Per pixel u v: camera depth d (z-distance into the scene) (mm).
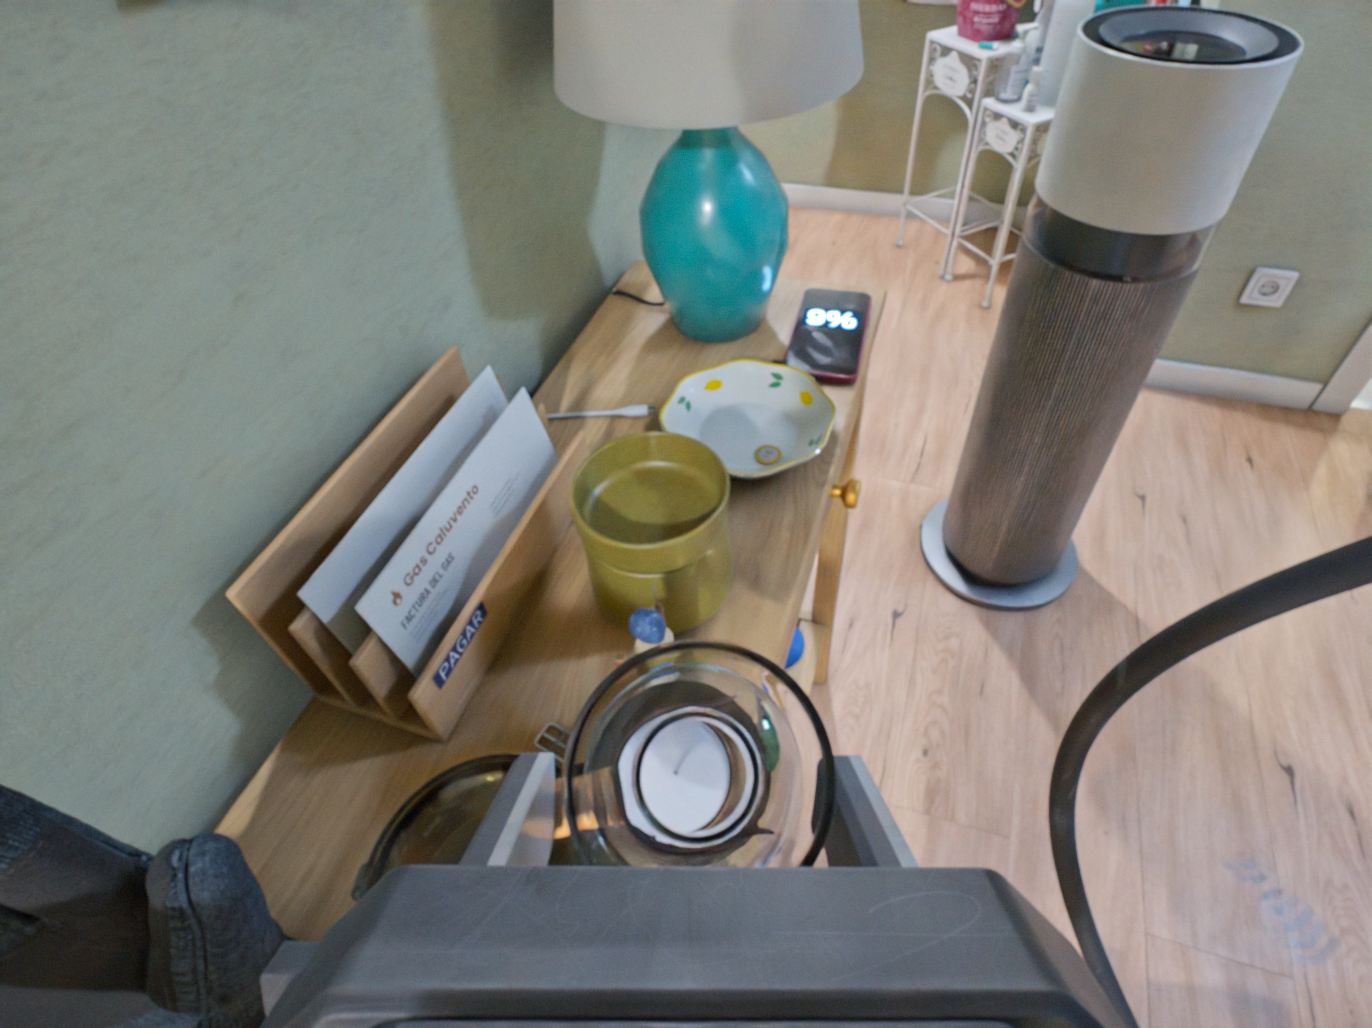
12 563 333
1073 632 1420
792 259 2416
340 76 450
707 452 504
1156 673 166
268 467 458
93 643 375
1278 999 1010
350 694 480
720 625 532
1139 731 1280
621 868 110
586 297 825
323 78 439
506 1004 89
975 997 90
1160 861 1138
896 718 1323
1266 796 1194
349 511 492
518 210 663
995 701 1334
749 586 554
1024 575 1434
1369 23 1284
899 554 1572
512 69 612
